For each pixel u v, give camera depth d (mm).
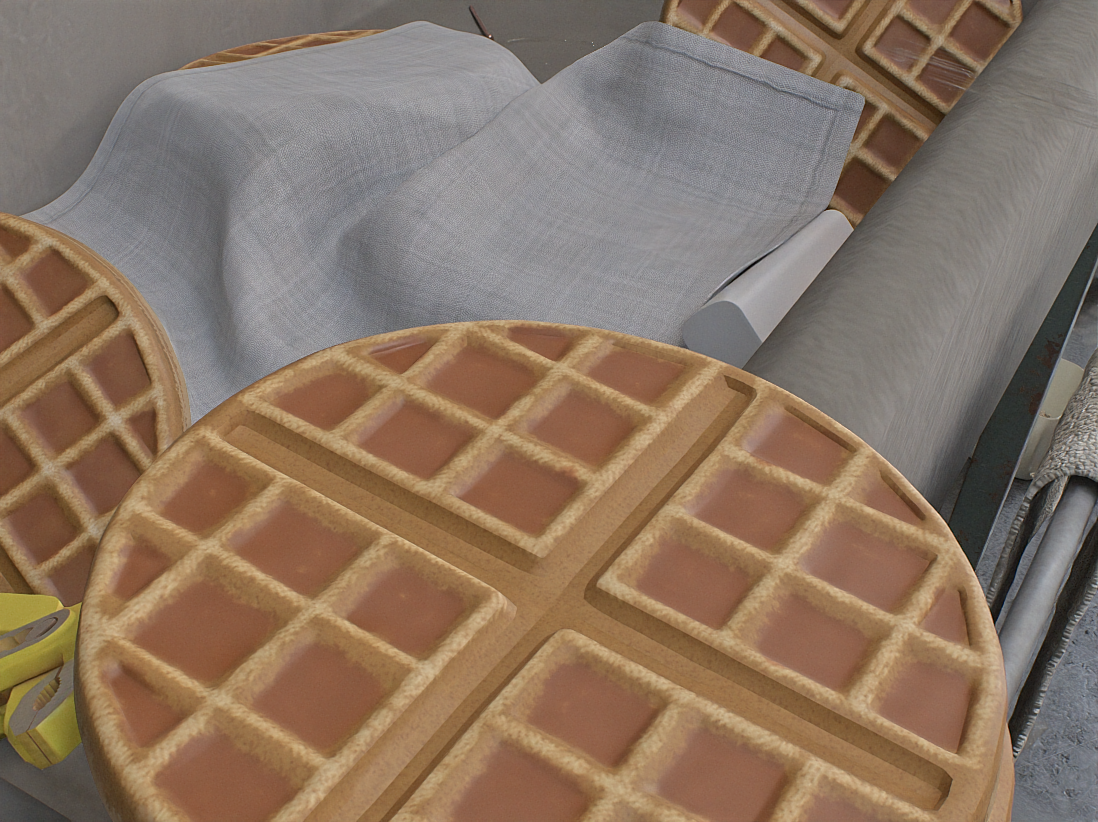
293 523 298
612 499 314
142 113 744
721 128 730
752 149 732
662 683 273
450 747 261
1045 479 547
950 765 266
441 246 662
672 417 333
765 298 615
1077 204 731
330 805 250
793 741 270
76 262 514
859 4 719
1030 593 498
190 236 717
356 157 690
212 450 310
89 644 268
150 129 735
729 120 729
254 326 655
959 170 520
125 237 737
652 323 643
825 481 322
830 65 729
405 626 281
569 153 736
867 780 265
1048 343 1143
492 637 282
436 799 250
